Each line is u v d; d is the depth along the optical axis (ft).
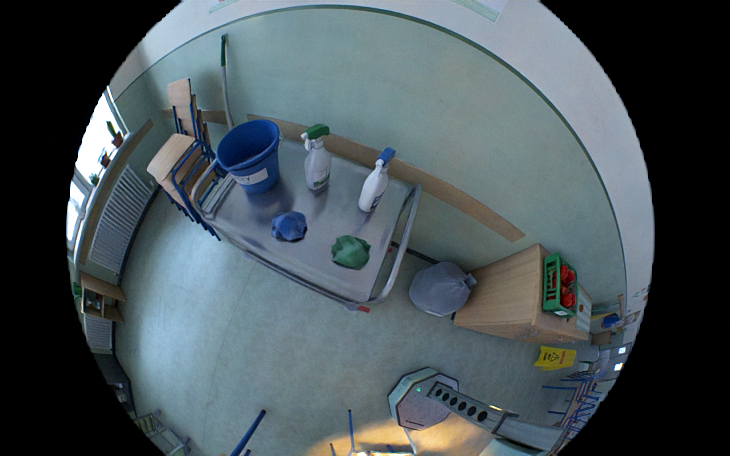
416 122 1.898
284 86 1.897
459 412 1.904
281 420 2.844
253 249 1.897
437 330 4.390
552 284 1.943
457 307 3.651
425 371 3.532
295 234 1.955
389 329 4.255
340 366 3.752
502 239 2.959
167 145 2.151
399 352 4.066
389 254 4.945
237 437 2.139
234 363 3.239
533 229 2.323
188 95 1.546
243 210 2.061
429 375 3.244
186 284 3.633
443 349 4.208
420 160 2.386
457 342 4.319
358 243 2.049
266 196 2.175
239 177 1.721
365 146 2.514
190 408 2.044
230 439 1.999
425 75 1.332
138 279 3.045
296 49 1.346
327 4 0.762
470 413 1.689
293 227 2.015
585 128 0.620
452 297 3.584
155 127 2.810
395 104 1.785
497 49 0.707
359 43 1.197
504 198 2.205
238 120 2.692
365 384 3.647
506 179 1.934
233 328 3.590
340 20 0.955
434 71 1.251
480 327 3.493
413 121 1.902
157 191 4.201
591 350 4.534
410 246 4.720
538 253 2.388
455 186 2.504
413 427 2.592
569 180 1.259
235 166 1.476
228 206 2.042
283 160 2.406
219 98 2.192
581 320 2.075
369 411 3.340
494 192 2.223
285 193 2.229
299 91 1.945
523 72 0.741
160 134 3.222
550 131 1.033
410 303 4.564
